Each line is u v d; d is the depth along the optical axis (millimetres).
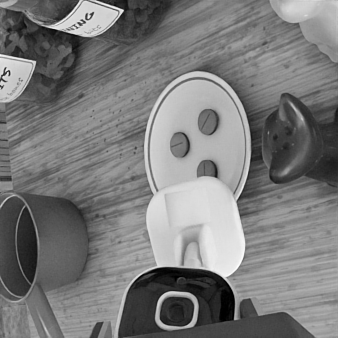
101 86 500
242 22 407
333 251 360
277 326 199
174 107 436
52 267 468
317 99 368
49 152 546
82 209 514
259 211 396
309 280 371
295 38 379
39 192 555
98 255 500
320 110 367
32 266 531
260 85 397
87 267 509
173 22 448
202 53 429
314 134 270
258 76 398
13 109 586
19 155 578
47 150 548
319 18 299
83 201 513
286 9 263
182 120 434
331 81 362
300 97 377
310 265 370
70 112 526
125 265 479
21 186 575
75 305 520
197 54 432
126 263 478
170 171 441
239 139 398
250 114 402
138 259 469
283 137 269
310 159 270
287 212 382
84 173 513
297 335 191
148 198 463
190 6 437
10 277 508
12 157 586
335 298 358
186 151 427
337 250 358
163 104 437
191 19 436
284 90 384
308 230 372
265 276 392
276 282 387
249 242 401
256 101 399
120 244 483
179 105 434
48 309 449
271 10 391
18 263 523
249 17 403
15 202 507
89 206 508
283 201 384
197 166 424
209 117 410
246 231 403
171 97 433
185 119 432
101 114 499
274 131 273
